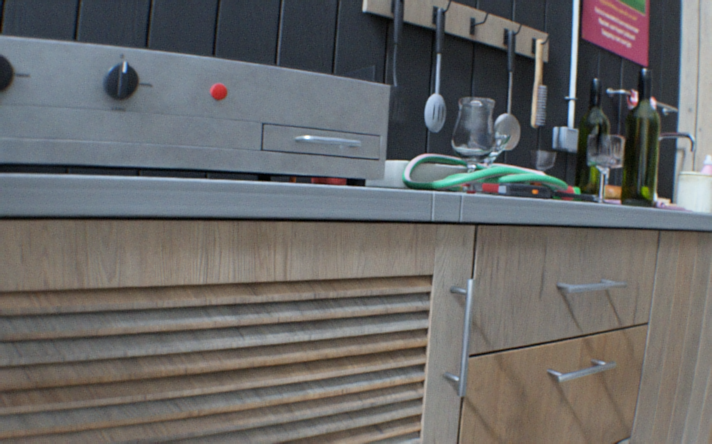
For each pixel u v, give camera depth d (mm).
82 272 515
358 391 732
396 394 772
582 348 1000
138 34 1021
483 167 1166
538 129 1714
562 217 904
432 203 748
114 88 559
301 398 684
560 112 1756
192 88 631
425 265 764
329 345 703
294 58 1224
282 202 624
